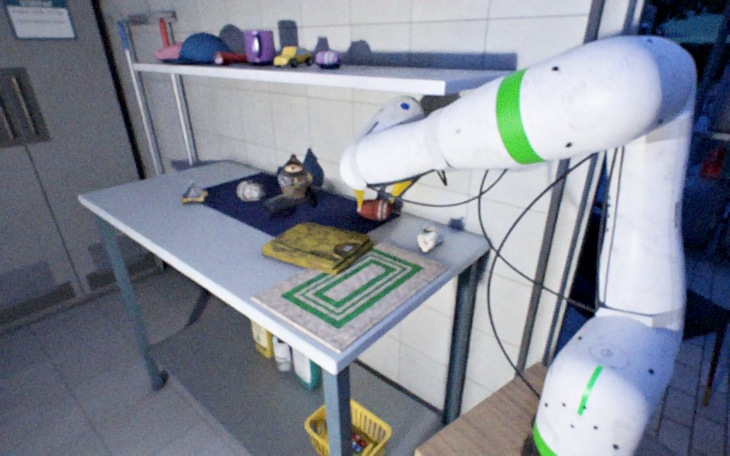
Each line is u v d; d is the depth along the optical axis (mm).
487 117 510
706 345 1960
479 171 988
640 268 608
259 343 1595
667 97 419
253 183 1274
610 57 406
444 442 712
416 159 644
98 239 2260
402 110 800
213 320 1820
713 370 1562
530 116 468
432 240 939
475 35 882
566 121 442
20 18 1766
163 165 2223
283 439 1272
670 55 437
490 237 1032
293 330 706
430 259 931
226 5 1399
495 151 524
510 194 956
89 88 2031
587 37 769
